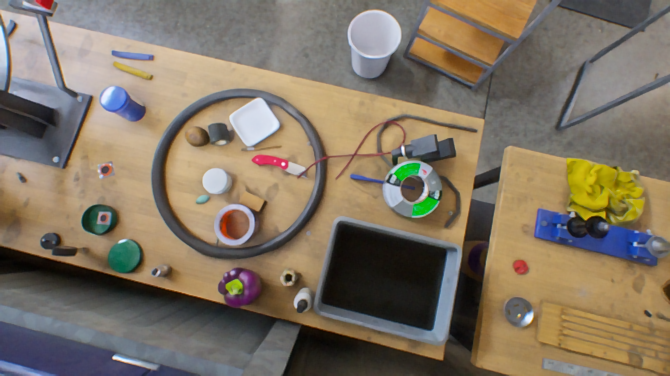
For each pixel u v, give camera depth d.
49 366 0.397
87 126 0.835
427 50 1.758
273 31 1.850
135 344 0.505
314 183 0.790
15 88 0.840
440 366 1.124
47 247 0.772
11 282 0.935
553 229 0.787
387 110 0.841
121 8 1.877
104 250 0.782
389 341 0.746
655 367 0.741
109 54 0.869
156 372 0.440
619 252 0.786
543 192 0.824
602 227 0.661
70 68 0.862
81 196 0.804
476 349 0.766
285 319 0.755
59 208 0.799
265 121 0.827
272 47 1.833
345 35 1.845
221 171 0.766
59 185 0.809
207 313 1.078
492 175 0.970
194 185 0.808
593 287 0.784
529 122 1.755
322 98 0.847
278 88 0.852
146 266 0.775
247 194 0.782
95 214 0.794
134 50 0.871
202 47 1.834
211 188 0.759
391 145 0.825
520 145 1.733
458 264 0.692
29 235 0.788
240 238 0.737
